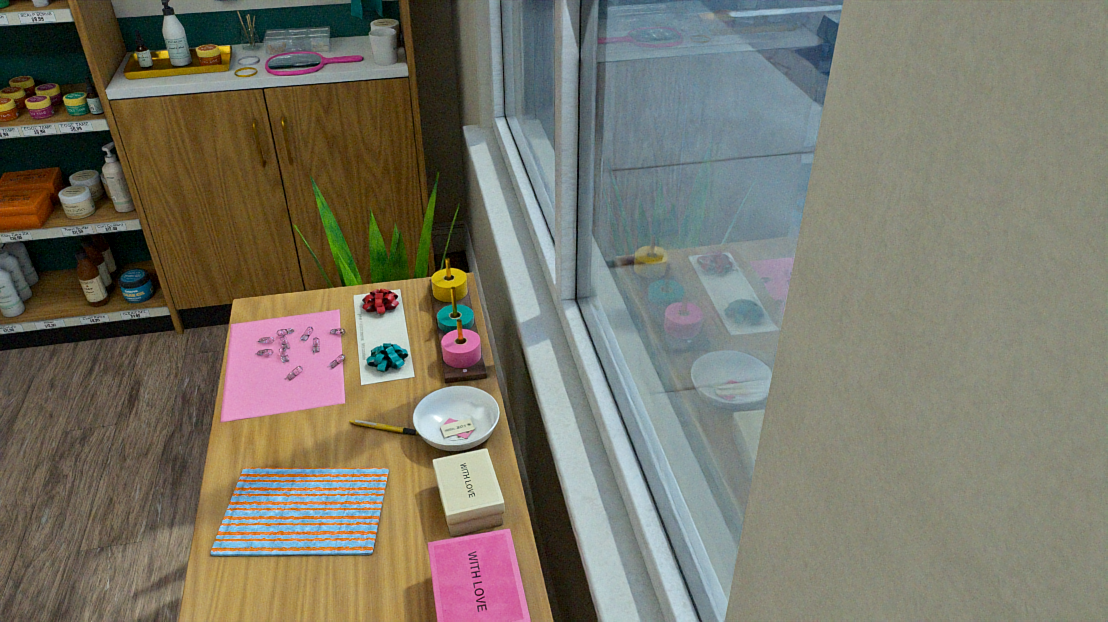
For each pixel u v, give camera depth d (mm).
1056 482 338
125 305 2924
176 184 2671
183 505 2362
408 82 2631
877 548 484
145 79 2531
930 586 435
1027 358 346
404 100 2661
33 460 2502
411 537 1325
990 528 382
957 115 371
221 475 1431
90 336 2954
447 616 1133
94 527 2301
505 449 1477
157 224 2735
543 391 1494
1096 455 316
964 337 384
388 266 2226
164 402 2703
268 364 1665
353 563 1287
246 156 2664
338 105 2629
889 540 470
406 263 1976
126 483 2428
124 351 2912
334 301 1835
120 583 2157
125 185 2713
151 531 2290
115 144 2563
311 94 2593
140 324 2966
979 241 366
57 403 2701
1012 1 330
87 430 2603
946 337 397
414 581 1260
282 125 2591
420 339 1727
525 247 1877
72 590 2141
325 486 1405
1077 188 310
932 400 414
